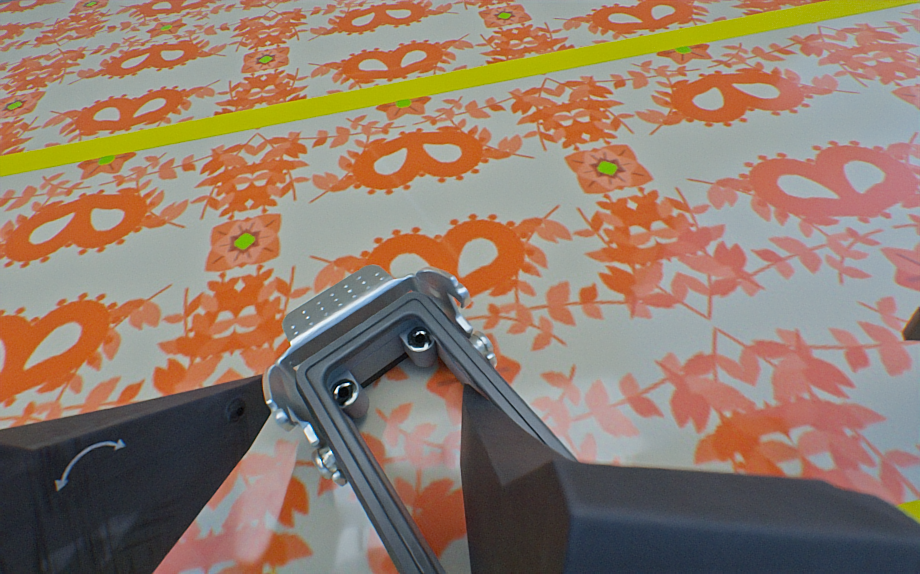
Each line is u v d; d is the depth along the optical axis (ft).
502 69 0.737
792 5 0.781
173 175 0.642
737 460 0.347
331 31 0.887
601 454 0.359
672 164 0.560
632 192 0.536
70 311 0.503
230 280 0.509
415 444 0.377
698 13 0.794
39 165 0.688
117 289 0.517
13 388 0.448
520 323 0.440
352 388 0.346
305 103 0.728
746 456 0.348
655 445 0.360
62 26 1.036
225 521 0.354
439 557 0.326
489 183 0.570
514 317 0.445
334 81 0.765
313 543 0.339
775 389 0.378
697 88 0.655
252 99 0.753
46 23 1.057
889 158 0.532
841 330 0.405
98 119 0.759
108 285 0.522
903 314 0.409
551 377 0.403
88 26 1.021
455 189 0.569
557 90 0.685
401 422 0.390
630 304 0.442
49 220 0.605
